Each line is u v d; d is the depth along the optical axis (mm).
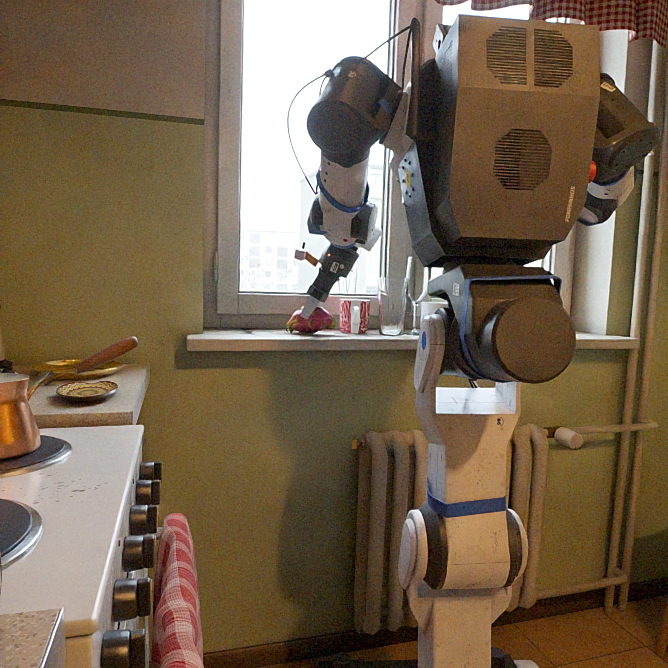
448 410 872
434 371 845
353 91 800
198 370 1340
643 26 1471
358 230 1040
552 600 1725
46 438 709
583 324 1770
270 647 1467
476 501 851
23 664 281
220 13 1408
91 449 695
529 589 1487
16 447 627
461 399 911
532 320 664
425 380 869
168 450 1341
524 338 662
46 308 1229
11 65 1155
